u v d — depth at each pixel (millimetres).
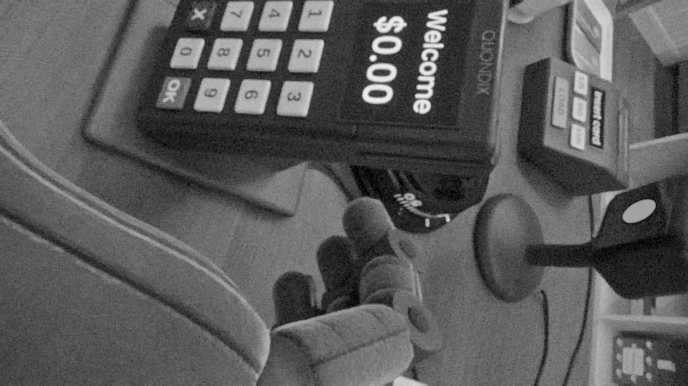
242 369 68
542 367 477
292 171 307
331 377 82
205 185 274
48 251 56
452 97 195
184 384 63
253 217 299
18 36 231
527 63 549
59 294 56
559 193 555
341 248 156
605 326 1584
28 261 55
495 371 433
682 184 351
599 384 1503
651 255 331
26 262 55
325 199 336
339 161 223
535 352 478
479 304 431
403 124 196
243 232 293
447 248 414
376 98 203
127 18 266
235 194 282
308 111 209
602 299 1597
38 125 231
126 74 250
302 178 312
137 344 60
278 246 307
